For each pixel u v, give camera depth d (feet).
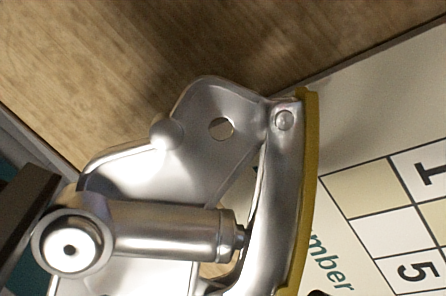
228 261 0.305
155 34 0.444
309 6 0.382
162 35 0.442
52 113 0.556
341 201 0.480
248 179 0.502
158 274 0.321
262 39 0.413
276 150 0.292
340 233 0.509
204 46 0.435
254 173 0.494
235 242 0.305
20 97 0.556
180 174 0.301
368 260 0.521
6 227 0.206
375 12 0.369
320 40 0.397
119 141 0.551
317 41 0.398
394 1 0.360
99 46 0.474
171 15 0.426
